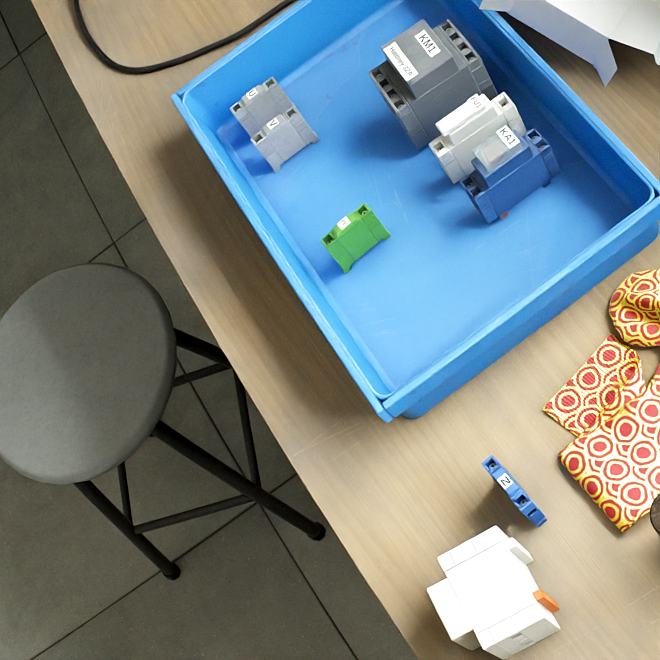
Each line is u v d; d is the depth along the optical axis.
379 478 0.983
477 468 0.966
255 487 1.685
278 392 1.045
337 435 1.011
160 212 1.175
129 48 1.297
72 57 1.317
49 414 1.482
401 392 0.938
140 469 1.960
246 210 1.060
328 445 1.009
